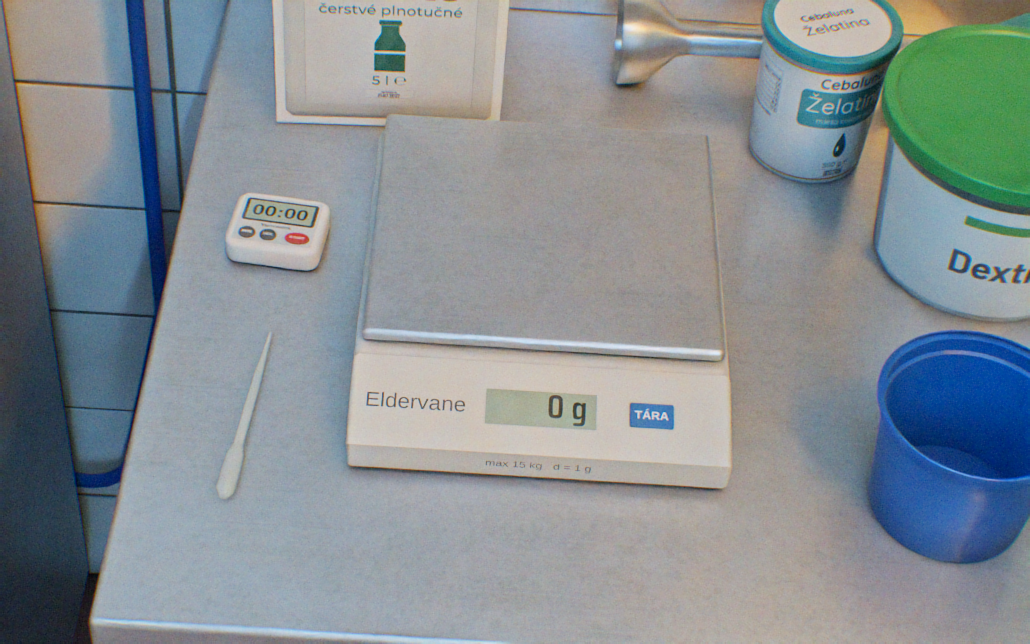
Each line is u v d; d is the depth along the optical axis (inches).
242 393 51.89
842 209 58.88
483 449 49.33
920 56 55.29
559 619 47.08
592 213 54.22
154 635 46.51
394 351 50.66
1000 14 64.93
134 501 48.96
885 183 55.92
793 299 55.84
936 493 47.13
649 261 52.92
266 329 53.69
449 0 56.91
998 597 48.37
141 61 66.13
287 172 58.59
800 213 58.63
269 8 64.64
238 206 56.05
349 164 59.04
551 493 49.98
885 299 56.07
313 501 49.32
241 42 63.18
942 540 48.35
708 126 61.44
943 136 52.67
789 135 58.48
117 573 47.29
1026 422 49.84
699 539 49.17
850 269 56.92
